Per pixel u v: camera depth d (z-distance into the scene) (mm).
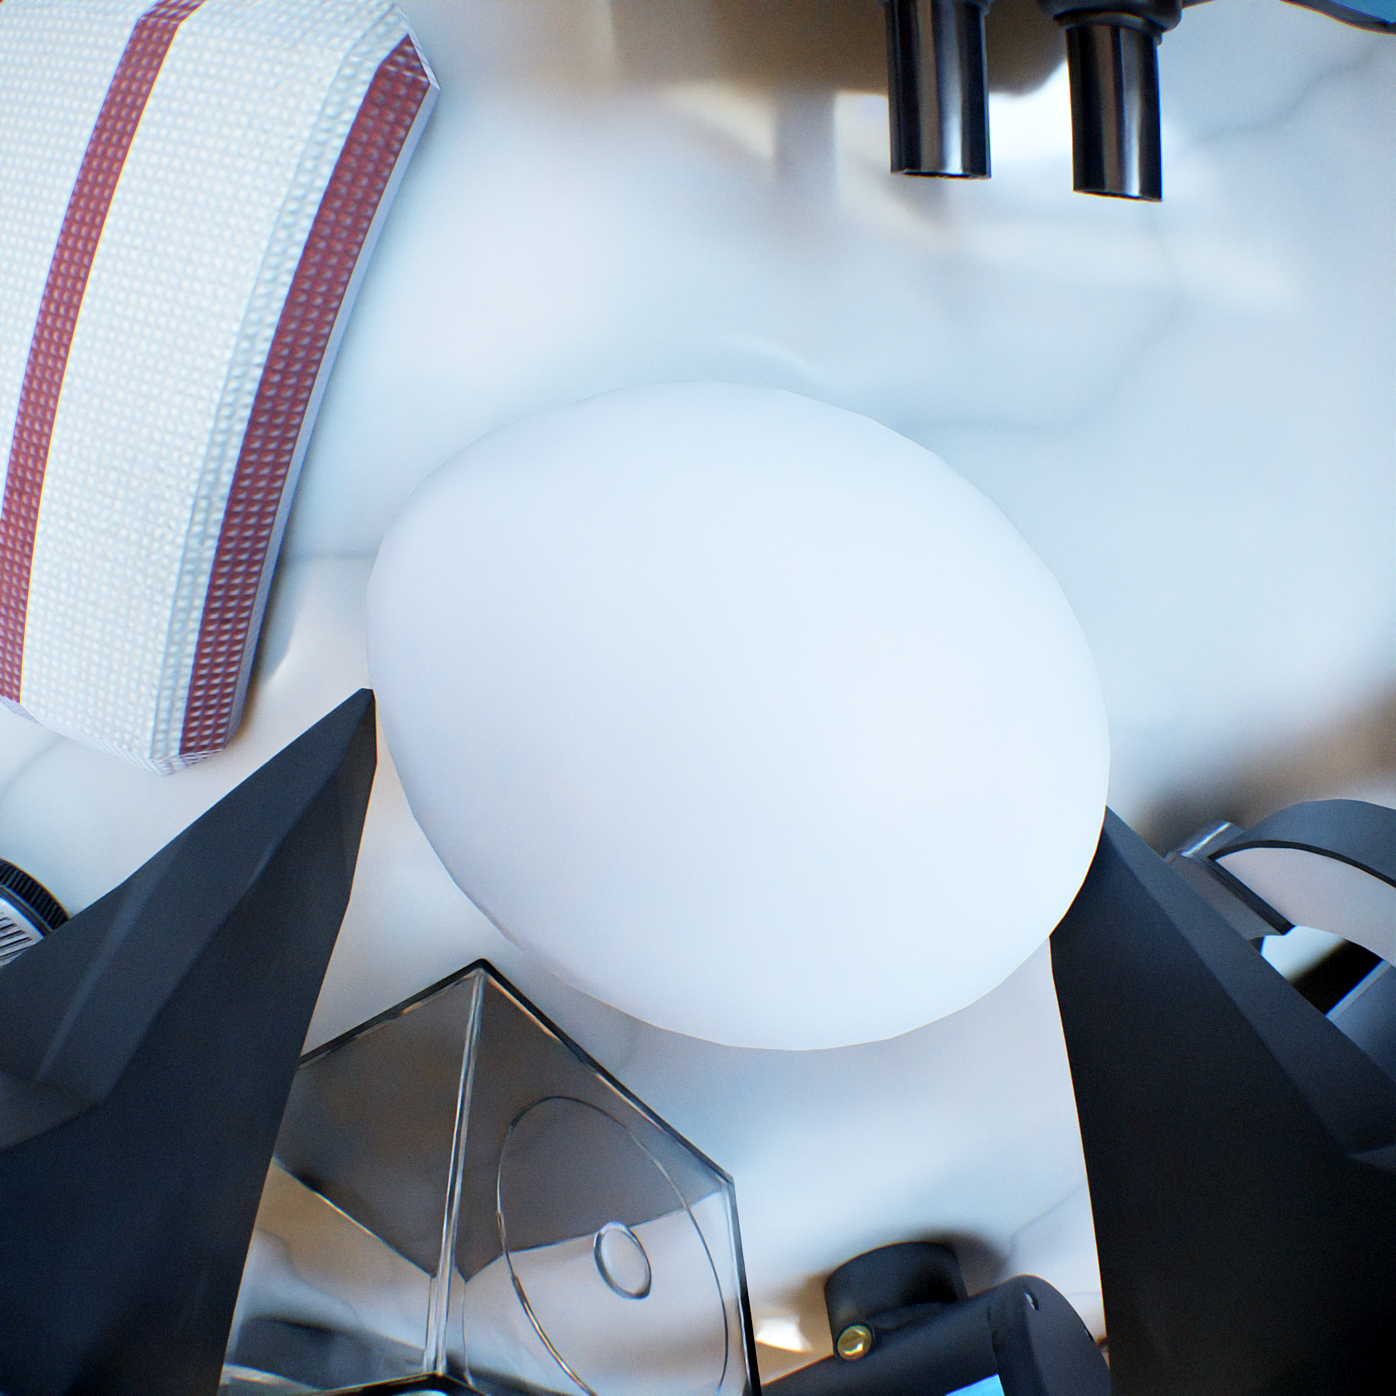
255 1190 75
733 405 79
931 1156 186
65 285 80
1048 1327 160
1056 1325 164
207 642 105
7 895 128
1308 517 127
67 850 137
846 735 68
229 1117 68
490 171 100
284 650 126
